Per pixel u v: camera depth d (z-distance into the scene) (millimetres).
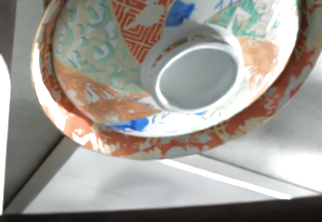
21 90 311
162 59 184
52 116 213
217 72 197
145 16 182
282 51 201
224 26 186
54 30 197
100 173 336
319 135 367
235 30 188
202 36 183
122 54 191
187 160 347
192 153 236
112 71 196
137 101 206
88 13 185
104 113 213
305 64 211
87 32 188
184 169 342
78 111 224
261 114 227
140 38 187
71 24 189
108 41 188
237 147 364
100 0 181
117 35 187
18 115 323
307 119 354
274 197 376
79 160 326
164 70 194
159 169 339
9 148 341
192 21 184
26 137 336
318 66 323
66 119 218
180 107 200
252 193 369
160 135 227
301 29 206
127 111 211
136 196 355
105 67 195
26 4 274
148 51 190
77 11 186
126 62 193
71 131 221
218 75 198
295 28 198
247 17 186
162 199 361
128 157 233
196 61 193
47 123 330
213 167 357
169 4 180
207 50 190
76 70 199
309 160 384
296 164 385
